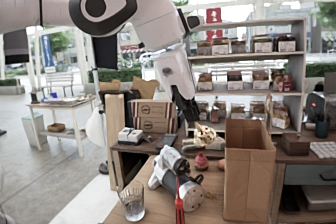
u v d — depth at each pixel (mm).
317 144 837
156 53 387
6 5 285
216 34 5119
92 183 1836
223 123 1105
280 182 794
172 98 397
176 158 610
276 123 988
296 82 930
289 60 1030
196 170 798
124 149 987
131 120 1185
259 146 682
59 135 2467
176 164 598
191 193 570
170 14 319
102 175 1969
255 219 507
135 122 1179
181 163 596
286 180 783
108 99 1689
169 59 337
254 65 4830
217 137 949
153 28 317
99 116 1972
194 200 575
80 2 269
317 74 4599
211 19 5083
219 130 1018
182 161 597
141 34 333
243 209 511
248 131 685
